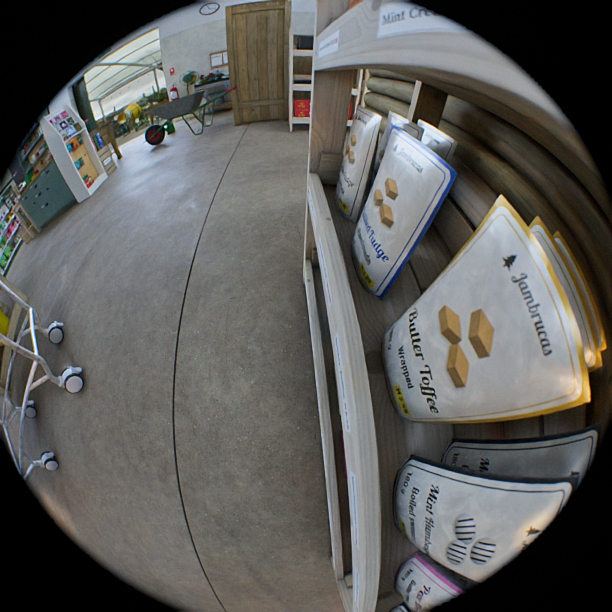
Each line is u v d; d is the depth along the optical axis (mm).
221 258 779
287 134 1530
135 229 894
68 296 688
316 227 329
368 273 243
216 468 449
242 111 1660
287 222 877
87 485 284
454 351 117
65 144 578
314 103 223
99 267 774
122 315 653
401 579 65
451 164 237
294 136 1495
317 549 324
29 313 333
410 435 183
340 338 221
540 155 79
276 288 719
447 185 107
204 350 612
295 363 605
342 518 315
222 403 542
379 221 198
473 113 153
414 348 162
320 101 220
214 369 586
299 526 371
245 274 744
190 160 1302
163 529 296
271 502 410
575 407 56
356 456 162
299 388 572
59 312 638
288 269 757
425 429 185
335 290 231
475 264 99
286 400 555
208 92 2310
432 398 136
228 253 790
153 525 294
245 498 411
